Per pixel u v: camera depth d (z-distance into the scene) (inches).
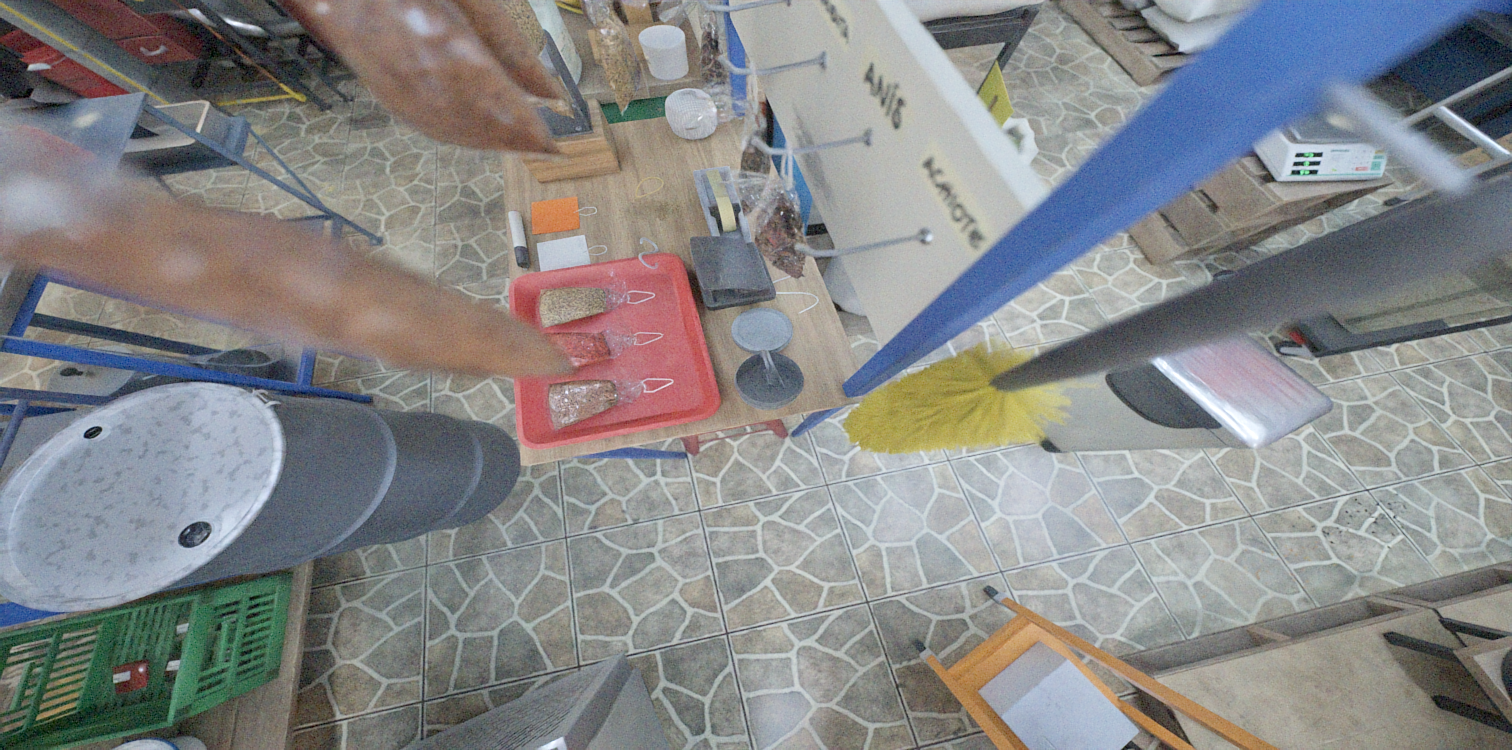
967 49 89.79
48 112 41.51
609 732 33.27
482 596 48.51
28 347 30.88
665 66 31.79
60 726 37.54
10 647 36.48
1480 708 40.23
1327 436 55.66
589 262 23.49
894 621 47.34
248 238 2.23
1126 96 83.43
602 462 54.67
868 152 10.99
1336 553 49.97
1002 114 36.03
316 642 46.76
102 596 24.72
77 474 27.59
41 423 37.55
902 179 9.70
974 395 8.76
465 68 5.52
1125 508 52.12
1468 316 55.64
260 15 81.11
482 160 76.97
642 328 21.75
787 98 16.42
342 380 59.48
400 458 36.75
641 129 27.99
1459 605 43.70
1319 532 50.91
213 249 2.11
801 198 43.54
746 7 13.27
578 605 48.11
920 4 33.54
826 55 11.74
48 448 27.80
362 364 60.47
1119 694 44.57
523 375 4.30
